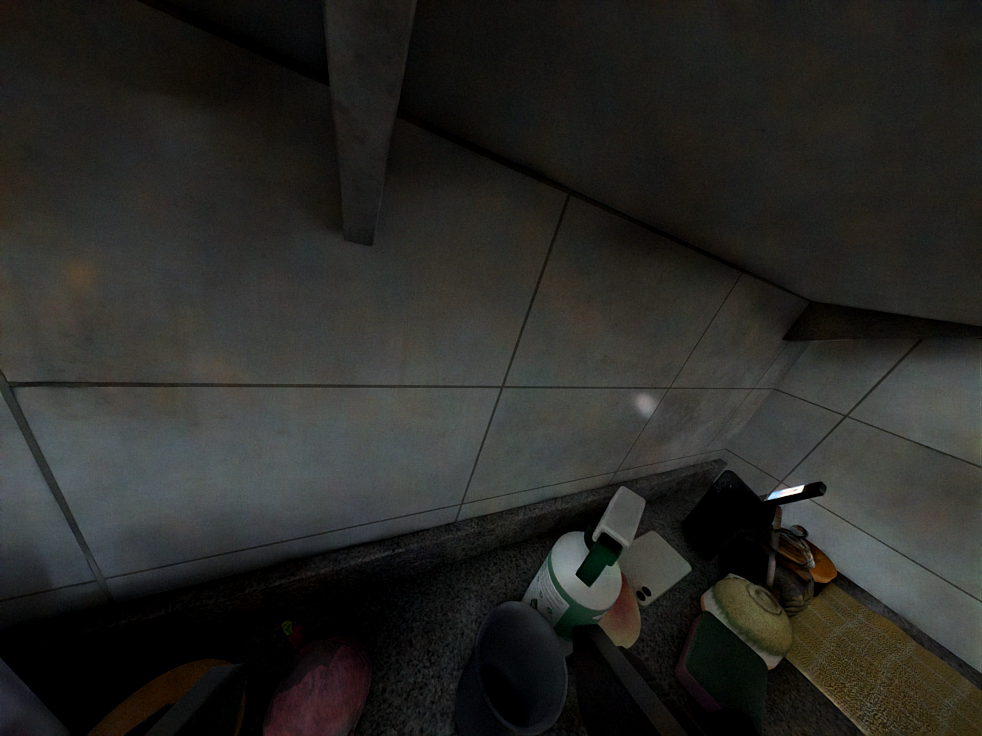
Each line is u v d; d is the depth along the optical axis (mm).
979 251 146
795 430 568
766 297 399
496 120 134
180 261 143
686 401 459
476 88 113
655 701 54
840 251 197
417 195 170
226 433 192
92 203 123
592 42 79
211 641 249
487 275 213
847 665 351
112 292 138
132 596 224
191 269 146
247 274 156
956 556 411
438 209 178
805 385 561
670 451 538
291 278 165
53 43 102
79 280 132
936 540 425
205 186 134
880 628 409
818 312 454
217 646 248
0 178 111
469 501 349
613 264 257
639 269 273
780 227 180
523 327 251
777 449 590
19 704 150
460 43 91
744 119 94
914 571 439
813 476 542
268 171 140
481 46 90
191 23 111
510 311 237
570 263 238
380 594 311
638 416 418
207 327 160
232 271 153
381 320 197
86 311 138
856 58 66
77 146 114
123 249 133
